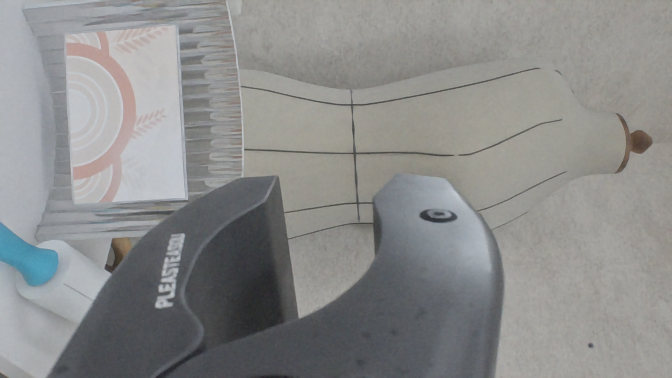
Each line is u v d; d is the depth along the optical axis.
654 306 0.937
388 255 0.105
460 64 0.981
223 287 0.124
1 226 0.400
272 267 0.146
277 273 0.150
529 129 0.766
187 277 0.103
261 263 0.140
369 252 1.054
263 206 0.137
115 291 0.101
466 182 0.774
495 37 0.934
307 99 0.818
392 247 0.107
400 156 0.796
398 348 0.083
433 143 0.773
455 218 0.119
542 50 0.957
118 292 0.101
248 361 0.083
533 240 1.038
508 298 0.971
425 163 0.784
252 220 0.133
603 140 0.849
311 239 1.083
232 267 0.127
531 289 0.978
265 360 0.083
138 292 0.100
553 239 1.036
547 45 0.948
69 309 0.458
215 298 0.120
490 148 0.760
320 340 0.086
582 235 1.035
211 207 0.134
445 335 0.085
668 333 0.907
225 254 0.124
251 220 0.133
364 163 0.815
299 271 1.042
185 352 0.086
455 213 0.122
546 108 0.766
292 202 0.854
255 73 0.838
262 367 0.082
